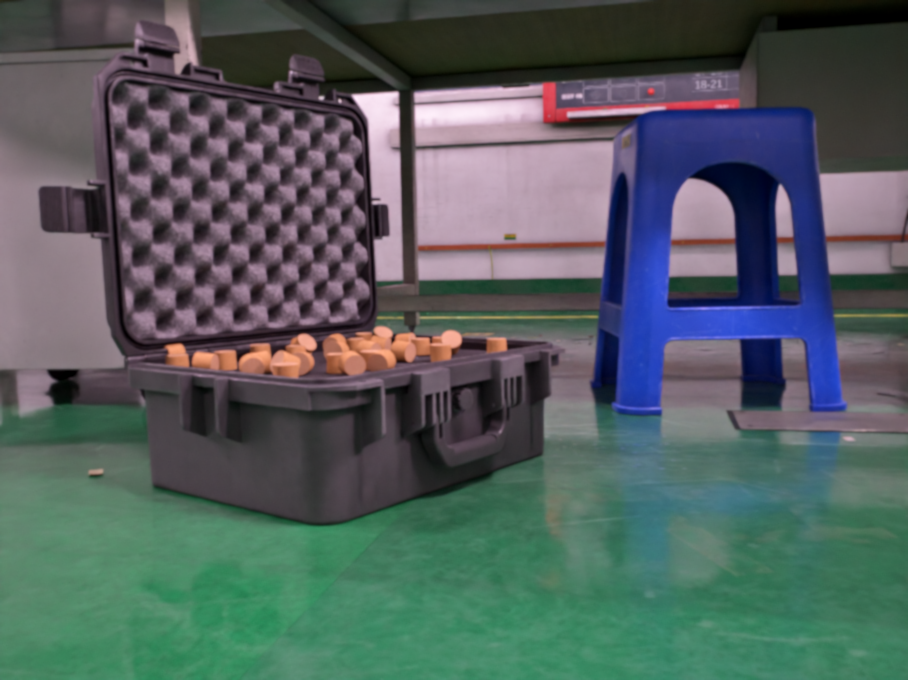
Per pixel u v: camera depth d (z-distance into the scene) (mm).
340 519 806
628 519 806
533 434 1052
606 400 1477
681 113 1332
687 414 1332
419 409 847
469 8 1886
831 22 2058
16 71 1475
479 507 855
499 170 4328
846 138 1959
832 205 4018
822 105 1963
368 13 1909
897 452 1054
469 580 661
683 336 1332
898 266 3939
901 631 558
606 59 2399
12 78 1476
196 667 526
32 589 659
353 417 809
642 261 1338
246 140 1117
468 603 617
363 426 816
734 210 1610
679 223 4168
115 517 843
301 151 1169
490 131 4282
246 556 724
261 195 1104
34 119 1479
